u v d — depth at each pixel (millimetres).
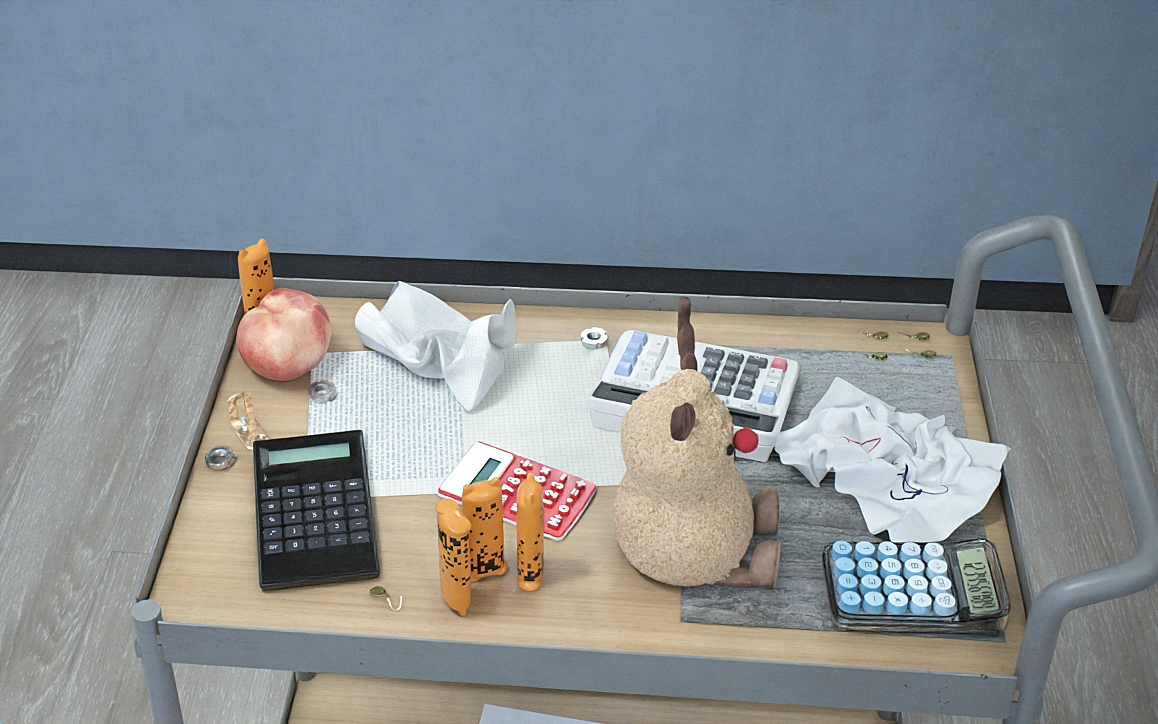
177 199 3057
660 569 1436
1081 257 1566
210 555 1512
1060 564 2535
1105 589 1279
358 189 2998
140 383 2948
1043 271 2935
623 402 1601
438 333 1700
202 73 2892
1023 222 1639
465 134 2904
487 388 1644
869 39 2709
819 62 2744
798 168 2868
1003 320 2997
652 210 2953
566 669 1401
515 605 1452
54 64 2915
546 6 2741
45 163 3043
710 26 2728
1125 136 2760
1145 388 2840
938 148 2814
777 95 2789
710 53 2757
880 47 2716
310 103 2903
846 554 1447
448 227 3025
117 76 2915
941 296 3016
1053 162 2805
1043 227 1625
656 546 1425
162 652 1452
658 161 2892
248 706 2381
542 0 2735
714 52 2755
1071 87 2719
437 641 1399
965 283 1678
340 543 1499
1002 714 1372
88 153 3019
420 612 1450
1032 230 1632
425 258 3097
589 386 1674
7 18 2871
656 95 2815
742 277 3041
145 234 3113
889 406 1600
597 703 2113
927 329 1726
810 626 1420
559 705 2113
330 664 1431
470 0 2750
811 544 1494
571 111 2853
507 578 1477
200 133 2966
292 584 1470
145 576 1468
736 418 1592
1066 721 2309
